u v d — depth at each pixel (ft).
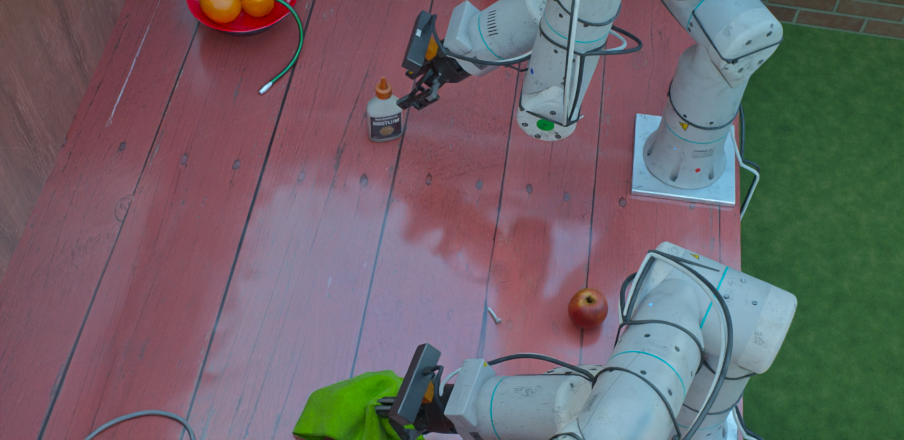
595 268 6.514
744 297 4.743
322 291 6.384
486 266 6.506
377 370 6.098
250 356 6.131
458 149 7.011
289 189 6.802
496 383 5.112
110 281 6.393
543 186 6.856
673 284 4.763
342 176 6.868
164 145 6.981
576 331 6.266
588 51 5.404
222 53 7.448
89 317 6.253
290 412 5.942
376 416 5.659
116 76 7.309
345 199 6.767
